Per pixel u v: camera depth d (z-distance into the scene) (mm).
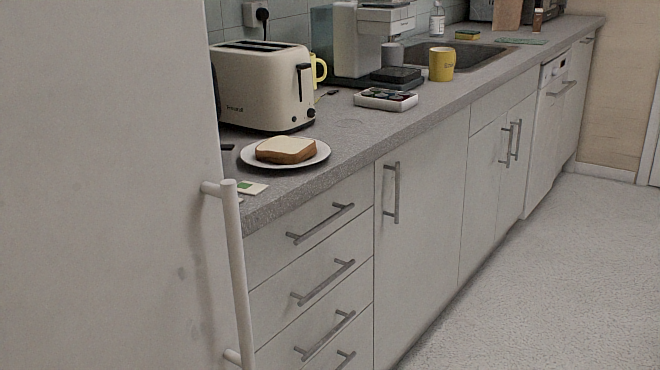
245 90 1293
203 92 757
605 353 1917
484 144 1956
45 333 641
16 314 608
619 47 2994
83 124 624
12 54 547
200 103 757
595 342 1970
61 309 652
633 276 2337
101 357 714
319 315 1289
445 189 1750
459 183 1839
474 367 1876
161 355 799
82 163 634
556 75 2411
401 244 1571
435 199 1702
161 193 736
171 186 747
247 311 841
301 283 1198
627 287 2267
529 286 2295
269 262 1090
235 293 824
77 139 622
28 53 559
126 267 715
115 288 708
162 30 682
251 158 1144
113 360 730
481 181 2015
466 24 2845
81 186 639
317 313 1279
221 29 1616
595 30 3023
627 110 3078
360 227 1357
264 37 1691
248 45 1351
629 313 2113
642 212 2862
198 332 852
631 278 2324
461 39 2445
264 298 1102
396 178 1372
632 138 3112
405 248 1599
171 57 702
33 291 618
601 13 2988
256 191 1018
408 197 1542
